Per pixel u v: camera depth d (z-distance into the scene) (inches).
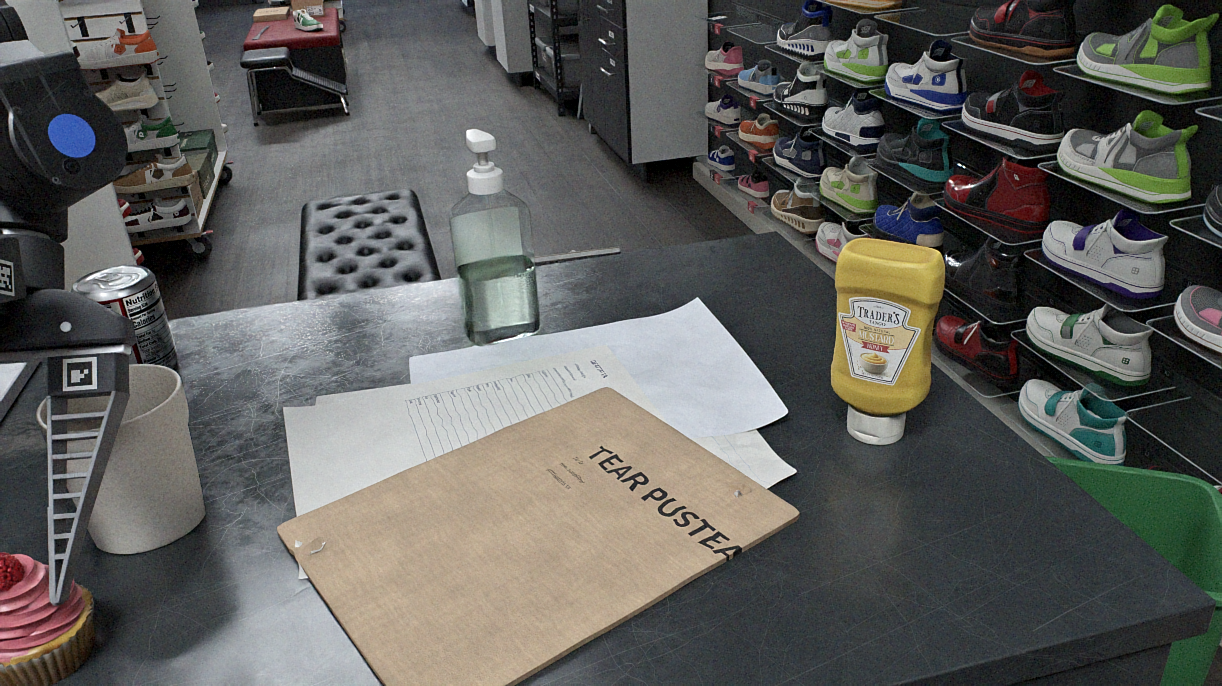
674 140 176.86
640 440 28.04
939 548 23.61
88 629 21.59
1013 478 25.97
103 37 135.56
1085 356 80.61
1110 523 24.13
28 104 19.34
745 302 36.53
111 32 135.11
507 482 26.56
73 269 109.65
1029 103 82.83
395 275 101.07
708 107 159.44
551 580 23.01
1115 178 73.50
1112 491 61.96
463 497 26.04
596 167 189.02
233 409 31.27
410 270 102.26
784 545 23.99
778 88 131.83
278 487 27.27
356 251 108.18
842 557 23.49
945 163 98.42
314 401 31.48
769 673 20.36
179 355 34.90
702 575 23.16
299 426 29.91
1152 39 68.51
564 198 173.45
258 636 22.07
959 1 98.57
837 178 119.69
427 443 28.72
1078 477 62.31
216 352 34.97
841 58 112.58
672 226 158.32
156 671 21.27
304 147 212.55
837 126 116.52
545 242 154.74
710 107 158.66
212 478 27.83
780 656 20.77
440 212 170.02
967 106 90.55
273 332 36.22
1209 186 71.68
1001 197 88.65
